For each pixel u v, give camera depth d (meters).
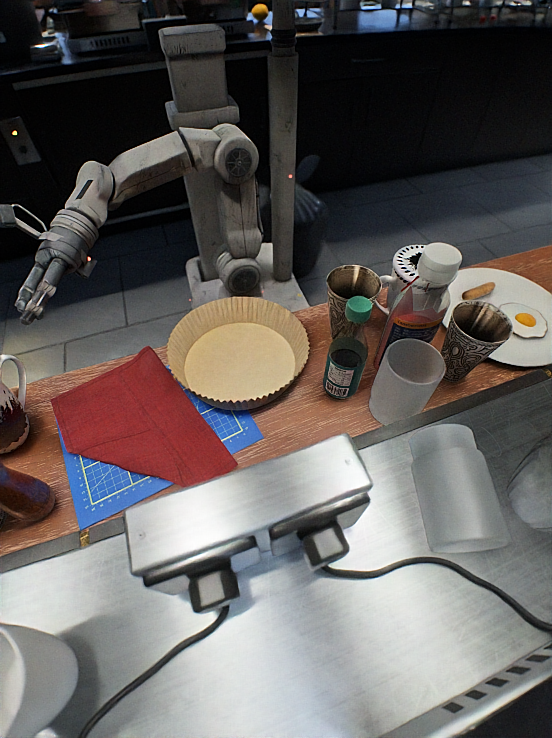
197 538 0.254
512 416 0.427
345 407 0.494
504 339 0.439
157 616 0.311
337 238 2.170
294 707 0.273
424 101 2.161
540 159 2.855
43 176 1.787
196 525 0.259
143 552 0.248
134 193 0.551
